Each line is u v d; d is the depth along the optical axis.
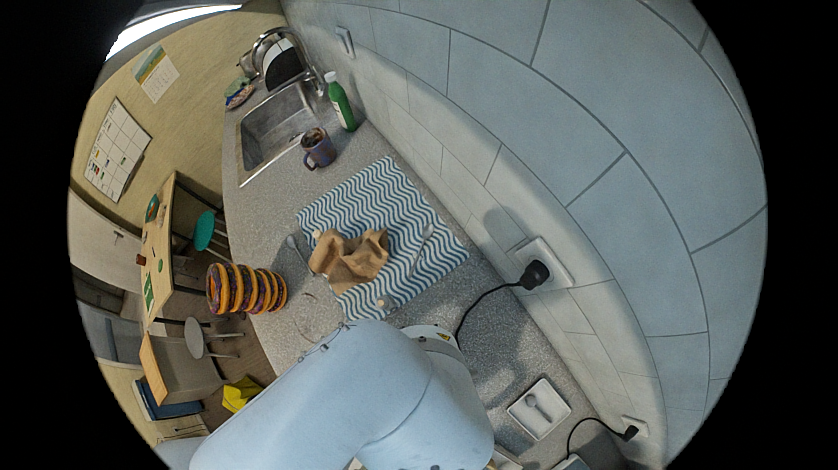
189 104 0.769
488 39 0.141
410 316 0.436
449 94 0.246
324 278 0.473
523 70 0.138
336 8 0.302
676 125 0.050
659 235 0.094
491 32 0.133
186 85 0.649
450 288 0.455
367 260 0.454
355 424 0.050
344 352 0.076
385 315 0.438
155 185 0.854
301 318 0.437
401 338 0.096
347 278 0.446
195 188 1.263
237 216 0.550
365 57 0.370
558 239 0.224
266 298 0.365
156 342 0.519
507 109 0.185
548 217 0.222
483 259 0.475
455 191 0.418
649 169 0.086
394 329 0.103
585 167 0.143
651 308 0.114
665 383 0.078
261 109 0.806
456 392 0.087
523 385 0.356
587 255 0.188
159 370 0.381
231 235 0.526
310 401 0.051
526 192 0.236
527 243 0.292
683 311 0.072
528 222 0.264
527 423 0.309
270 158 0.625
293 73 0.830
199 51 0.553
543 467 0.230
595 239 0.168
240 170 0.621
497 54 0.147
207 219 1.087
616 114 0.091
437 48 0.201
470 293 0.448
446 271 0.468
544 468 0.227
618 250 0.144
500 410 0.337
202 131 1.009
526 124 0.176
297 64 0.803
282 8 0.733
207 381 0.788
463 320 0.420
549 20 0.085
